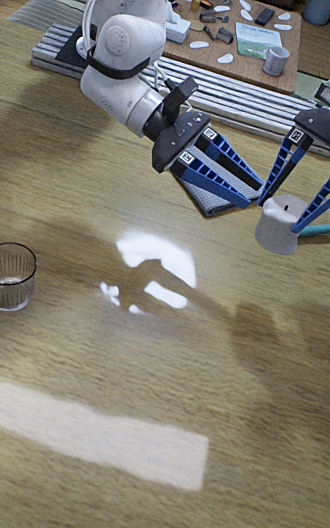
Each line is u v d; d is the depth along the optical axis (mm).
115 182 1024
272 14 2386
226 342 838
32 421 693
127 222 962
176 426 730
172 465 695
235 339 845
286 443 749
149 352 797
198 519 658
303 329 888
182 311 859
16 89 1148
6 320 781
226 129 1219
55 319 800
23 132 1062
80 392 733
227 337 845
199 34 2146
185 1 2317
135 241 936
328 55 3179
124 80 787
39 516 623
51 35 1246
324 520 690
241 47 2135
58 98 1160
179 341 821
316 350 865
